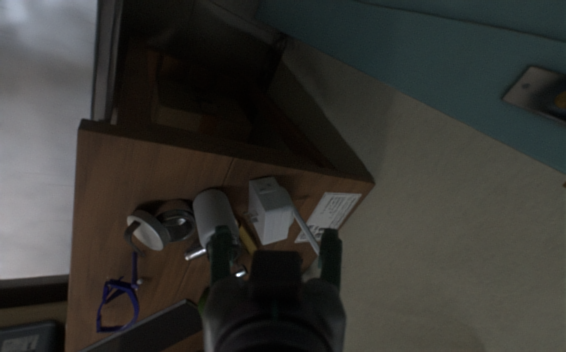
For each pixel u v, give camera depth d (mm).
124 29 804
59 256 411
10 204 328
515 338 336
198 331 624
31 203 338
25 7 224
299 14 666
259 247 503
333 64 691
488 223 373
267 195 349
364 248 542
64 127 296
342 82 655
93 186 286
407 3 411
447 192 422
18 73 250
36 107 274
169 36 861
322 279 191
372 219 534
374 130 556
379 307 498
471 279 382
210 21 880
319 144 700
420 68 376
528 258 334
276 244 524
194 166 322
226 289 159
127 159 281
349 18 509
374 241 524
